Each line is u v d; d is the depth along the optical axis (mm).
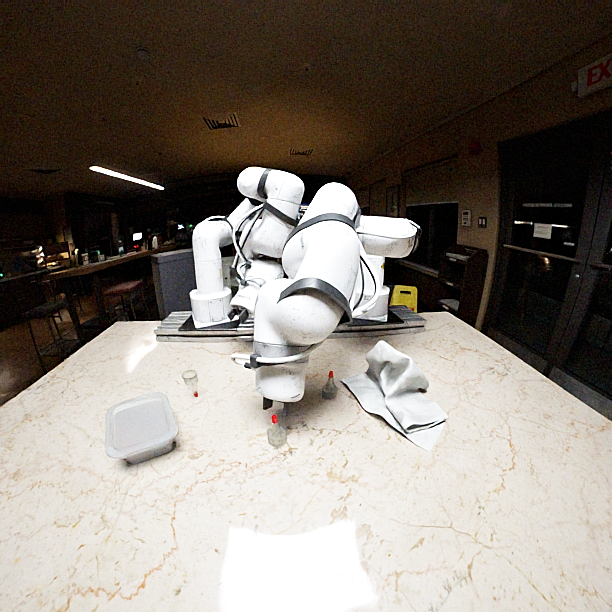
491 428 267
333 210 322
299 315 232
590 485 116
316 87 1560
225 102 1712
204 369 461
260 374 286
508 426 259
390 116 2029
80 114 1072
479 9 447
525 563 82
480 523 134
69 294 1473
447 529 140
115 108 1213
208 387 404
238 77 1299
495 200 1480
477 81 983
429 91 1328
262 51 997
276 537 153
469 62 826
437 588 88
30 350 1363
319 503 198
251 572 113
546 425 231
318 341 251
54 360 1317
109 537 106
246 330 584
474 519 141
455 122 1636
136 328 631
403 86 1355
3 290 1791
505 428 258
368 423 331
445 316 788
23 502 94
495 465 200
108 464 186
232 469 238
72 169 2047
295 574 115
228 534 149
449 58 853
